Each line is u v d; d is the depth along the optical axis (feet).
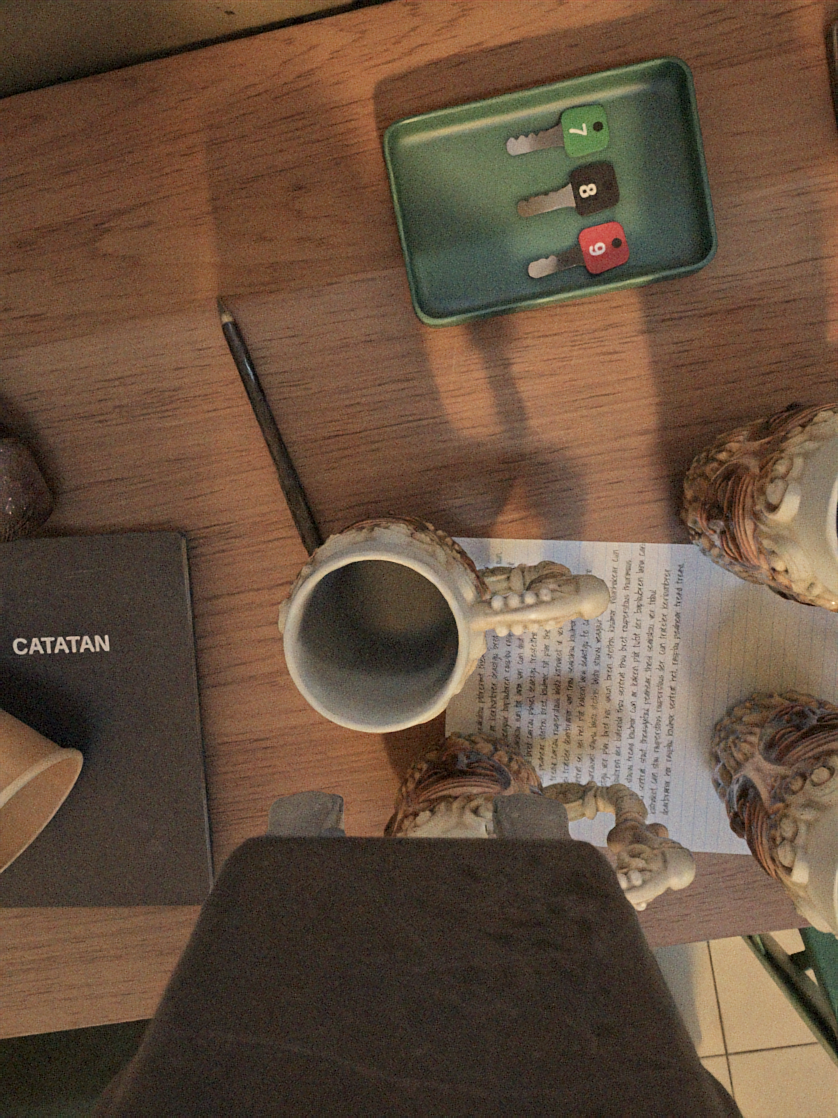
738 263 1.338
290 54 1.351
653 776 1.439
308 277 1.388
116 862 1.488
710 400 1.364
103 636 1.443
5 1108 3.285
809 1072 4.049
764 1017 4.035
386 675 1.229
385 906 0.185
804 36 1.294
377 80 1.346
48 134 1.393
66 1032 3.716
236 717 1.482
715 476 1.191
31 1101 3.296
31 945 1.561
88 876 1.494
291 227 1.381
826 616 1.388
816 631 1.392
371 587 1.420
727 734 1.337
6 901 1.511
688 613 1.404
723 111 1.314
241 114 1.367
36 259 1.417
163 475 1.443
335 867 0.202
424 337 1.386
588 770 1.446
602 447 1.385
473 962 0.165
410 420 1.402
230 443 1.429
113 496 1.454
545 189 1.334
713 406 1.365
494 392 1.387
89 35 1.300
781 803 1.076
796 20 1.292
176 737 1.453
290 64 1.353
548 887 0.193
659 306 1.354
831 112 1.303
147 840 1.479
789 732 1.175
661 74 1.288
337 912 0.183
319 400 1.410
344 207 1.372
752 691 1.411
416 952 0.168
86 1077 3.378
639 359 1.365
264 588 1.453
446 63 1.336
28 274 1.421
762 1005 4.029
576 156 1.320
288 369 1.408
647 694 1.424
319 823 0.461
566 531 1.404
